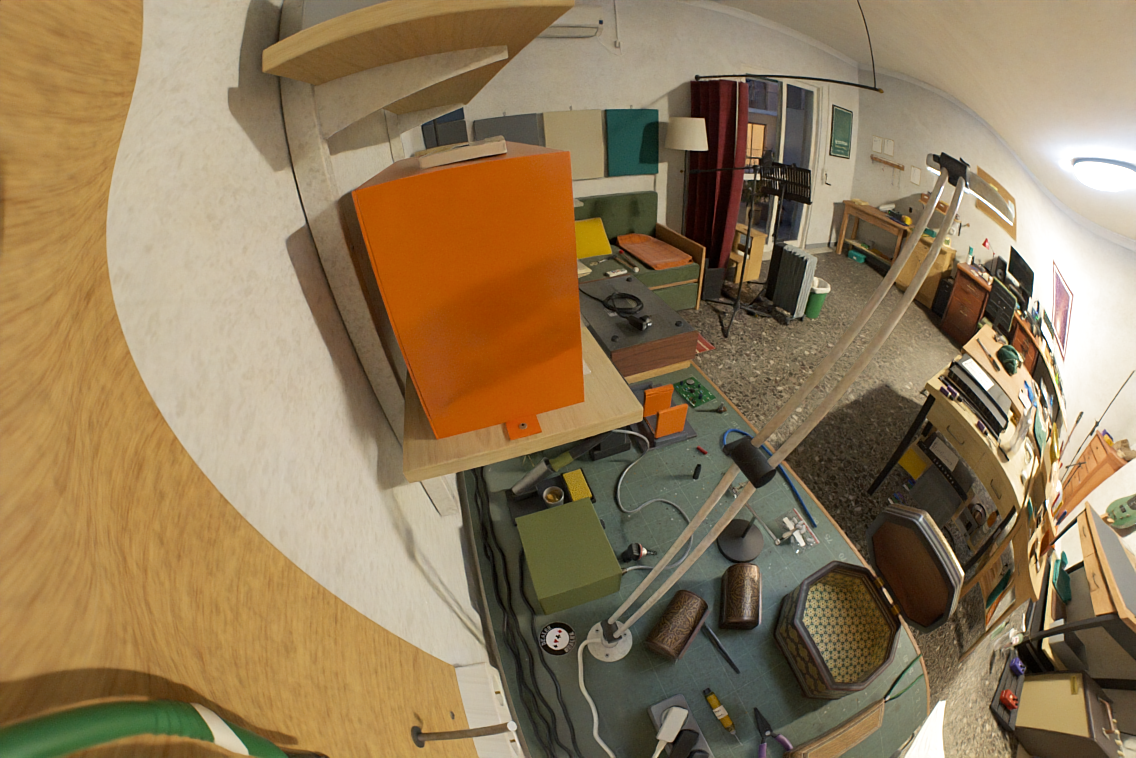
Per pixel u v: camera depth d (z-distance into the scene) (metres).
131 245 0.061
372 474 0.311
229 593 0.068
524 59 2.308
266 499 0.145
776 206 3.798
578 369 0.341
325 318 0.283
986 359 1.069
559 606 0.521
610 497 0.720
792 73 2.813
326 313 0.287
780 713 0.336
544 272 0.277
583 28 2.128
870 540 0.420
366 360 0.351
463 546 0.628
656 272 2.745
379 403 0.391
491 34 0.197
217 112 0.109
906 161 2.868
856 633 0.386
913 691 0.198
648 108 2.796
